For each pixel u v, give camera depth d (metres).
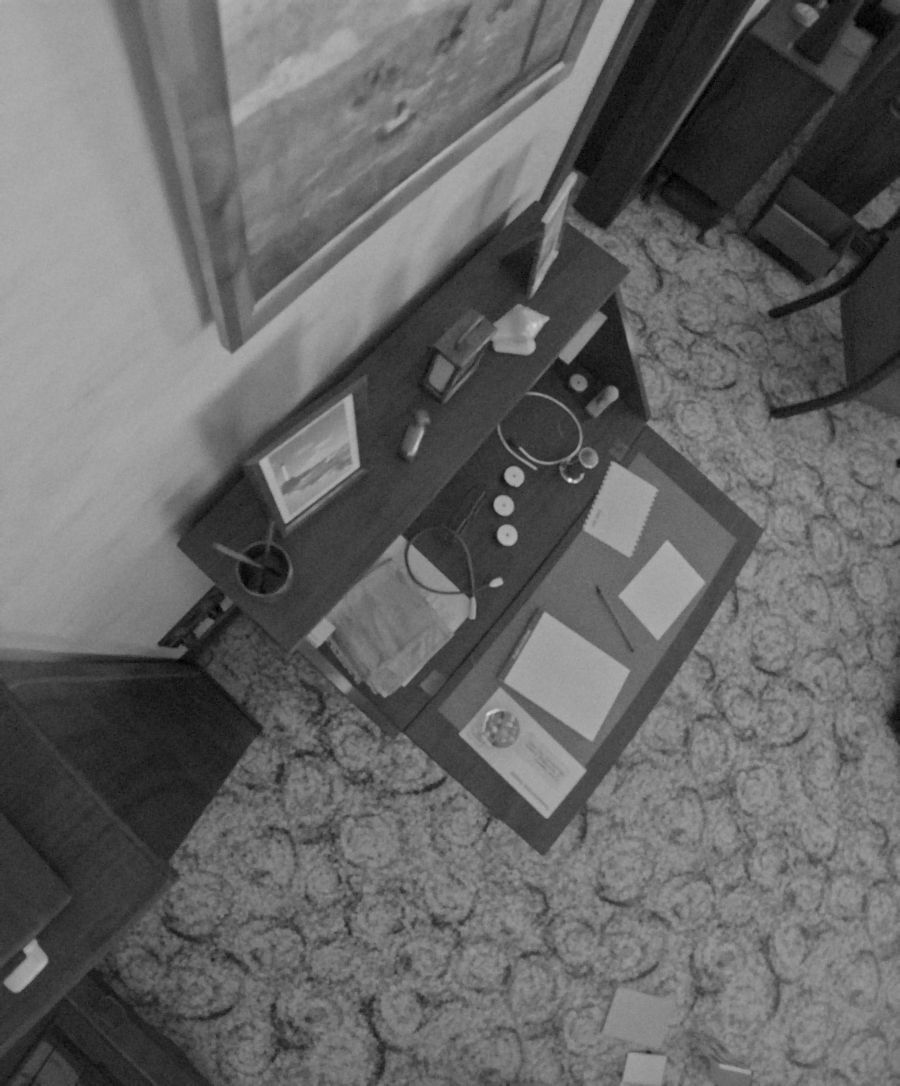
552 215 0.763
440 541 1.061
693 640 1.016
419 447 0.832
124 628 0.964
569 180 0.782
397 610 1.016
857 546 1.857
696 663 1.738
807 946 1.481
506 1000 1.456
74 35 0.228
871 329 1.638
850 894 1.523
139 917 0.456
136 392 0.495
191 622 1.300
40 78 0.232
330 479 0.772
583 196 2.154
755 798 1.617
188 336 0.497
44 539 0.542
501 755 0.957
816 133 2.246
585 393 1.152
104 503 0.592
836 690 1.712
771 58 1.525
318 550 0.789
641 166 1.879
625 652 1.009
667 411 1.985
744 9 1.285
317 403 0.617
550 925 1.518
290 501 0.741
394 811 1.612
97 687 0.784
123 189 0.321
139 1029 1.262
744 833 1.587
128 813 0.532
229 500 0.805
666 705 1.701
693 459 1.936
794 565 1.834
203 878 1.547
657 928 1.510
